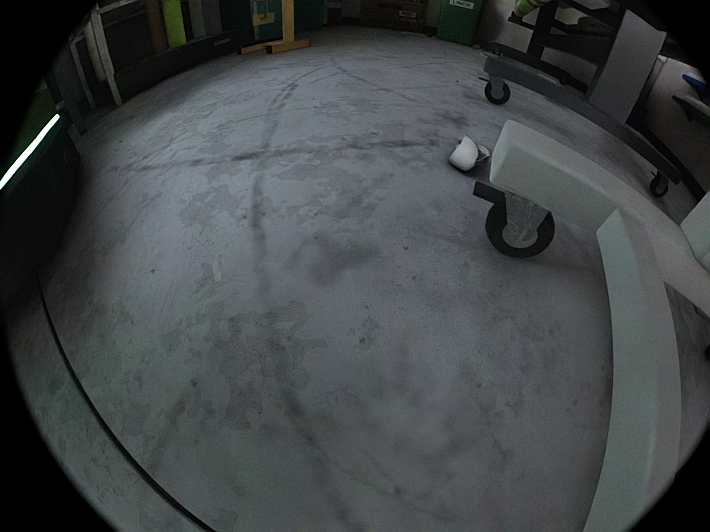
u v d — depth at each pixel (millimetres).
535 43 1396
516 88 862
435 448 161
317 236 272
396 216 299
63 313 167
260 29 1238
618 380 95
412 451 159
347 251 264
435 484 142
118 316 187
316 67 702
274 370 188
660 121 1169
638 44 245
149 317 195
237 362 187
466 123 492
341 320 220
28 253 138
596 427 159
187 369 175
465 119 506
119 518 65
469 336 219
